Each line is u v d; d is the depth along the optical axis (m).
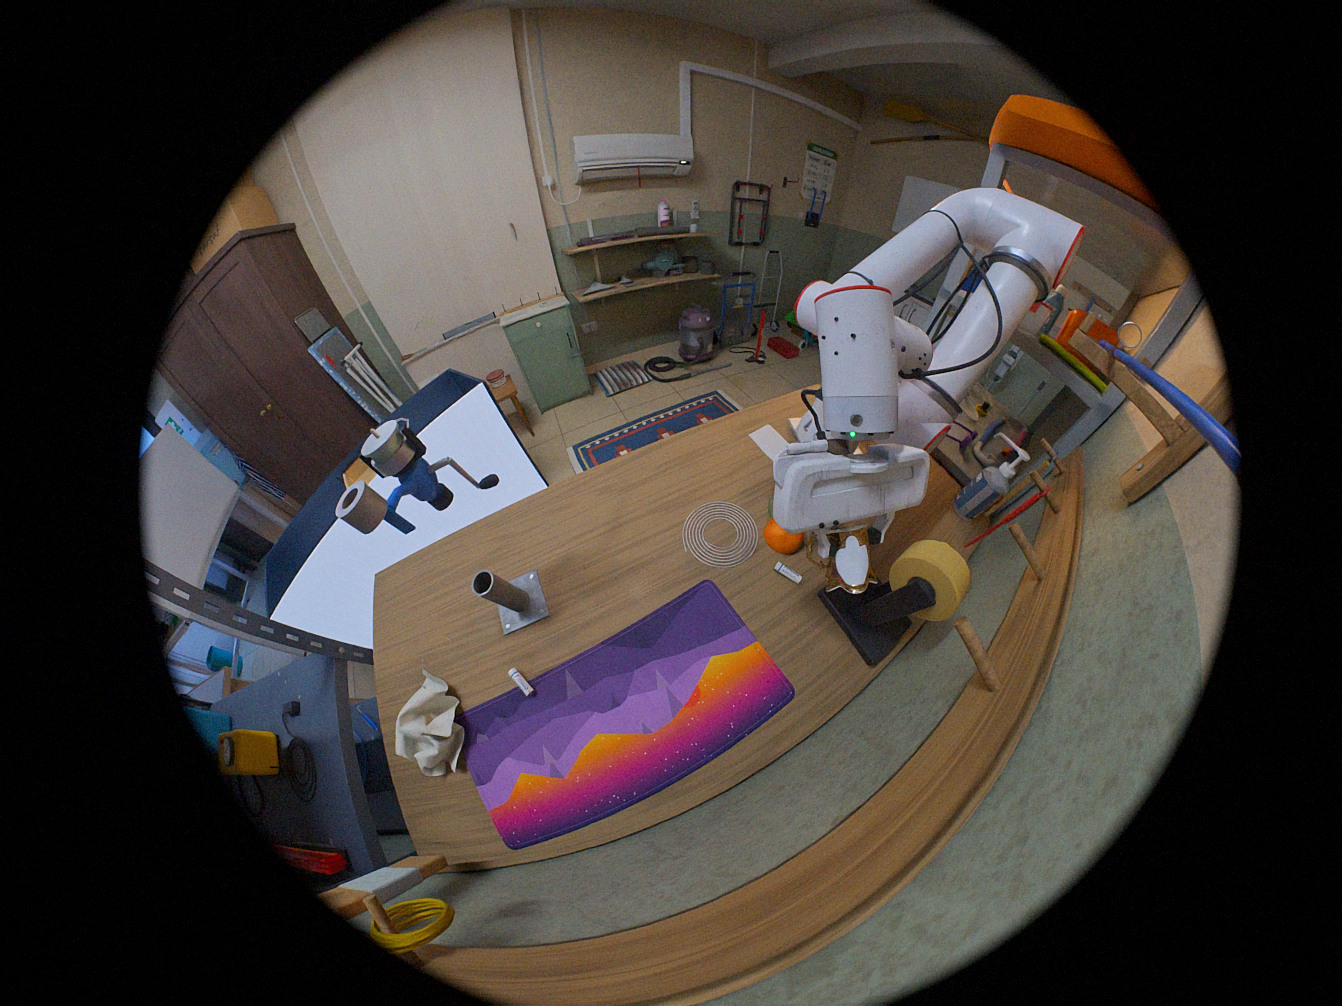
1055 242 0.122
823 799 0.162
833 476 0.255
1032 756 0.059
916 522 0.492
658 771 0.275
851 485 0.263
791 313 2.805
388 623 0.357
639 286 1.697
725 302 2.453
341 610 0.622
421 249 0.933
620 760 0.282
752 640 0.381
